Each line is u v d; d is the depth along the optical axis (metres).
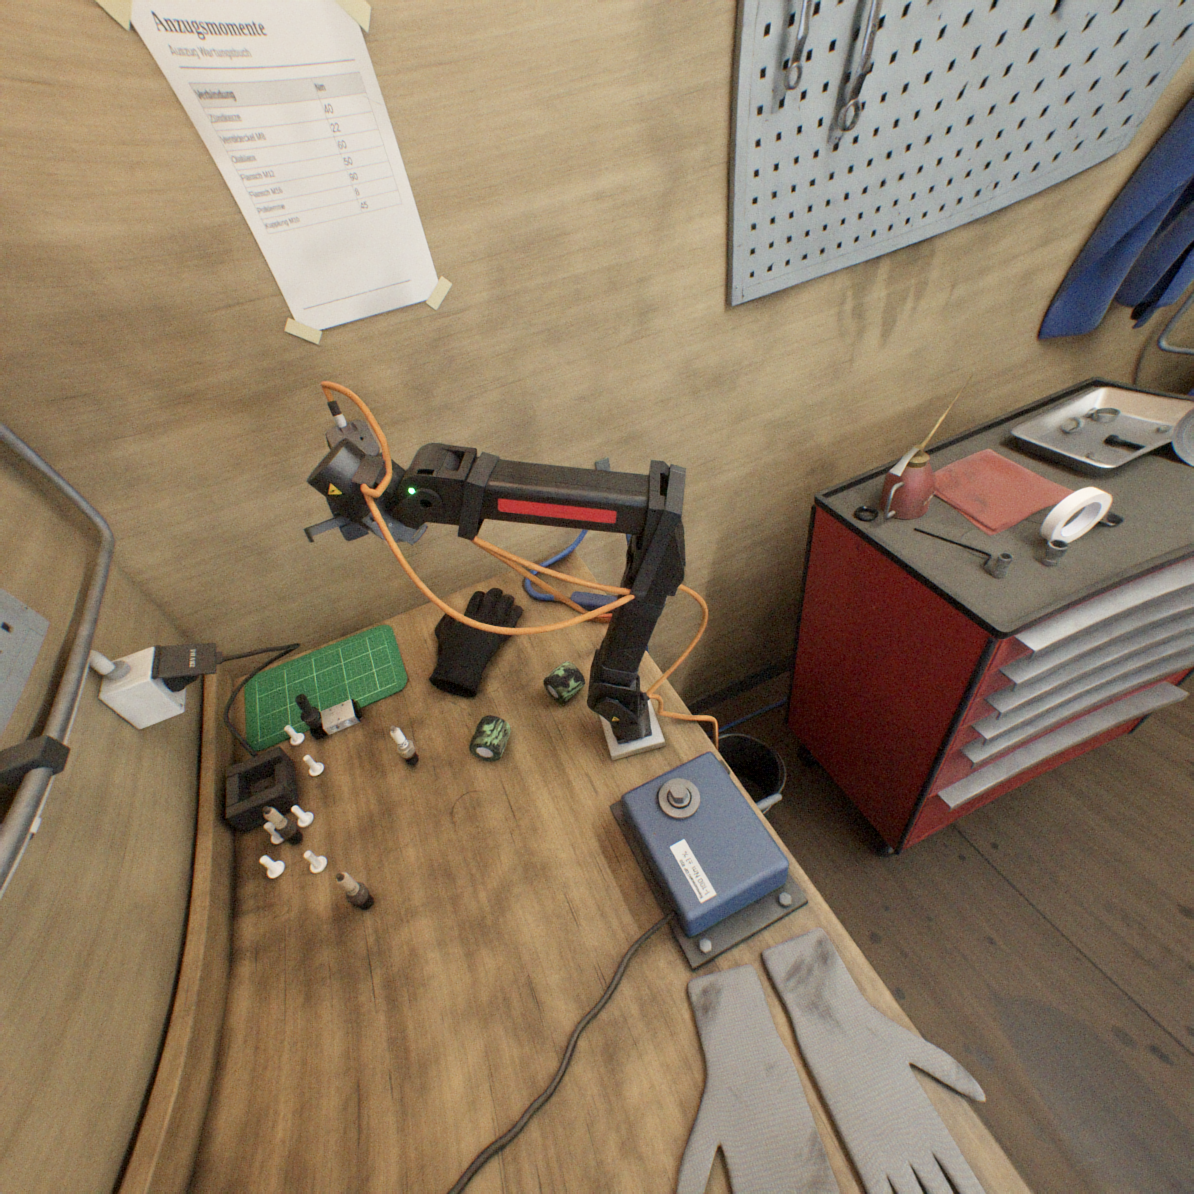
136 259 0.796
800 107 1.000
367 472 0.634
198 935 0.773
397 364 0.984
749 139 0.993
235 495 1.001
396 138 0.823
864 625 1.224
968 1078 0.638
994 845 1.605
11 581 0.768
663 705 0.985
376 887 0.841
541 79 0.853
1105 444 1.209
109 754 0.786
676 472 0.657
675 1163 0.623
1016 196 1.284
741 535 1.574
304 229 0.835
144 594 1.030
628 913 0.774
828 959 0.704
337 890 0.845
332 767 0.987
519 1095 0.667
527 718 1.002
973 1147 0.620
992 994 1.406
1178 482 1.112
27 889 0.634
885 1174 0.604
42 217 0.760
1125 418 1.256
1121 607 0.982
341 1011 0.745
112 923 0.702
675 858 0.740
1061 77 1.182
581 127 0.901
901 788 1.330
